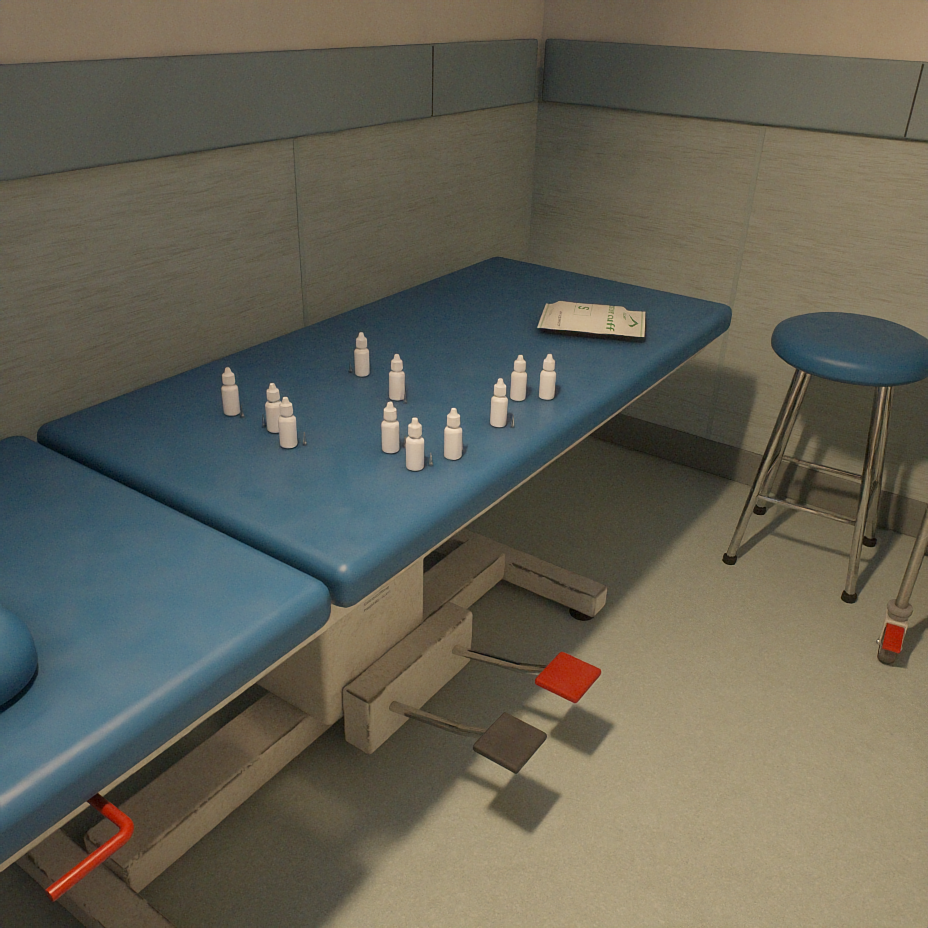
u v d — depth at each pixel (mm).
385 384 1458
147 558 1004
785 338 1855
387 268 2045
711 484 2420
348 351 1585
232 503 1114
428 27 1915
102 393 1513
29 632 826
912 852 1392
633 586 1995
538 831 1408
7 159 1244
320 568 1014
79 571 978
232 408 1328
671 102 2133
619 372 1531
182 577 974
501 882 1326
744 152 2100
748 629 1871
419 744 1563
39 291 1365
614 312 1701
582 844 1389
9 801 709
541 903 1298
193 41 1455
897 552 2147
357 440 1277
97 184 1391
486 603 1926
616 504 2312
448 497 1147
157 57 1394
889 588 2015
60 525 1059
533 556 1959
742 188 2134
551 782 1496
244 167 1618
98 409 1345
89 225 1401
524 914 1281
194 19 1445
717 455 2435
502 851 1374
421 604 1580
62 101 1284
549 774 1511
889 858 1381
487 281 1984
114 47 1347
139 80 1373
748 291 2220
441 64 1953
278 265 1760
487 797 1465
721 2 2006
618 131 2259
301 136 1686
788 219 2099
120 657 856
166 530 1055
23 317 1356
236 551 1021
